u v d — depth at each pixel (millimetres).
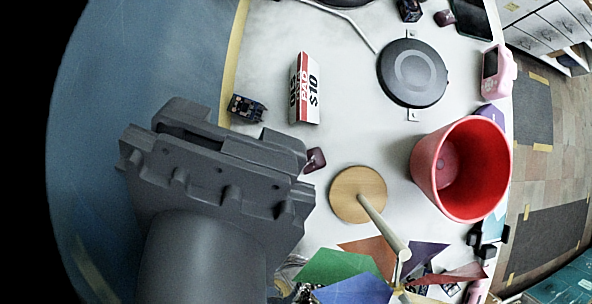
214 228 68
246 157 73
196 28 144
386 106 287
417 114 290
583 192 1485
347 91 280
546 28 788
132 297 66
